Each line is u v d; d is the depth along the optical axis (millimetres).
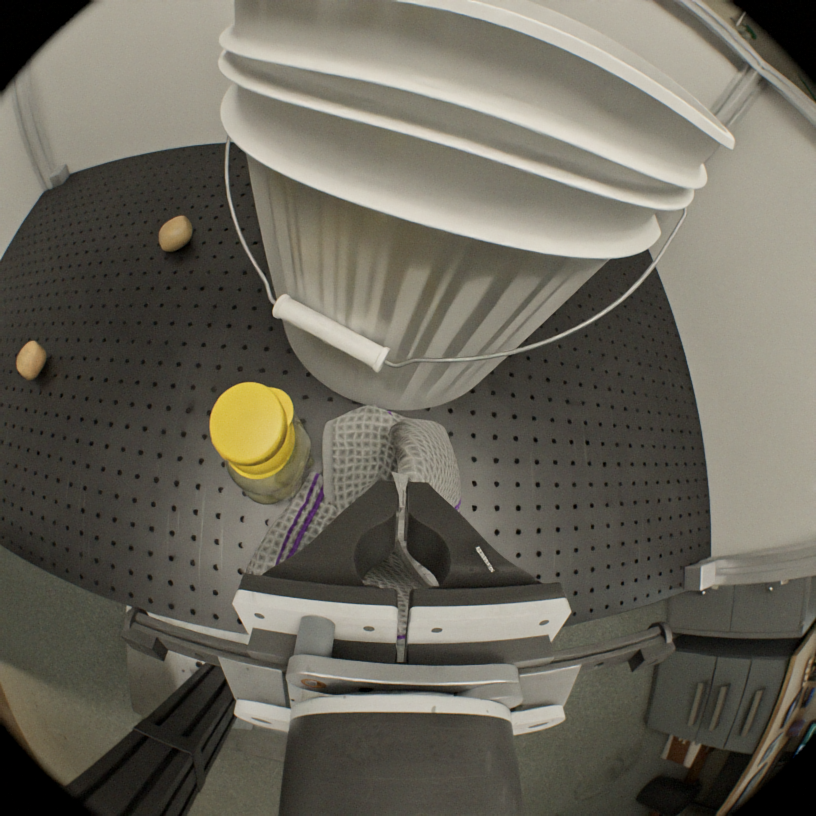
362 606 83
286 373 386
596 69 62
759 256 336
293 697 451
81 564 257
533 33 53
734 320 409
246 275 405
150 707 374
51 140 295
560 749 853
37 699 426
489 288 181
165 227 365
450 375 304
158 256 390
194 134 450
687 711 711
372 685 65
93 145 376
